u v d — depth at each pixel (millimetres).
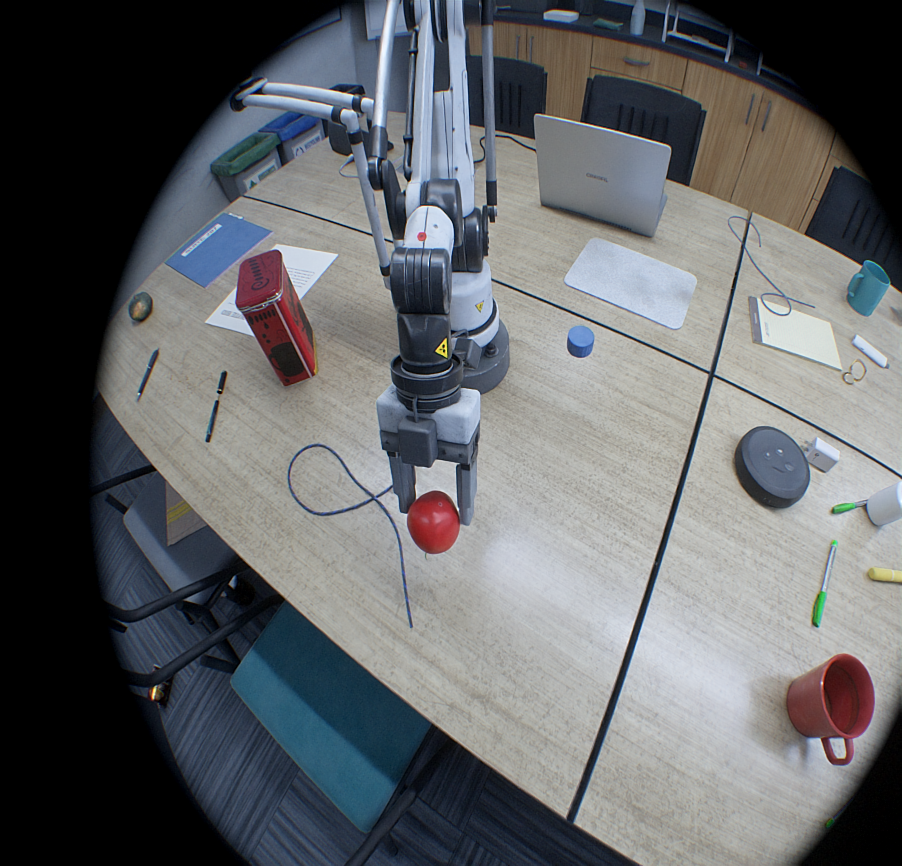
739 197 2015
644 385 711
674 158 1304
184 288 874
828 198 1111
